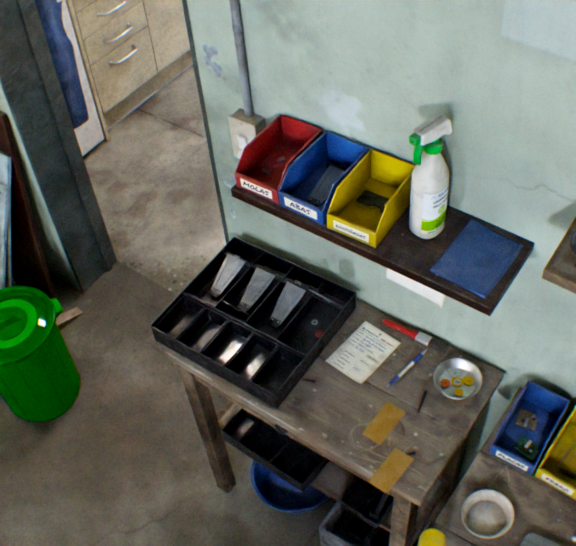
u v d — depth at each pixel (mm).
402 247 1460
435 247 1453
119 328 2977
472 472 1621
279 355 1813
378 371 1786
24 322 2496
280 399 1733
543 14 1112
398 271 1443
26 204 2698
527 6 1120
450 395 1726
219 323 1898
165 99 3915
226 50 1614
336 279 1939
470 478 1613
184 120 3785
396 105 1431
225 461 2373
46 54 2433
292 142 1666
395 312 1878
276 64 1552
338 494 2084
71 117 2692
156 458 2601
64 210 2821
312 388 1771
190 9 1592
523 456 1631
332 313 1902
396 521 1816
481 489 1593
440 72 1314
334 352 1830
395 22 1299
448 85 1323
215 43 1620
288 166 1521
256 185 1559
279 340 1825
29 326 2487
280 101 1622
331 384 1774
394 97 1420
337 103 1523
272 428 2200
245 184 1579
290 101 1603
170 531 2423
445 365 1766
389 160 1522
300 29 1446
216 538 2398
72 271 3026
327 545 2299
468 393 1725
